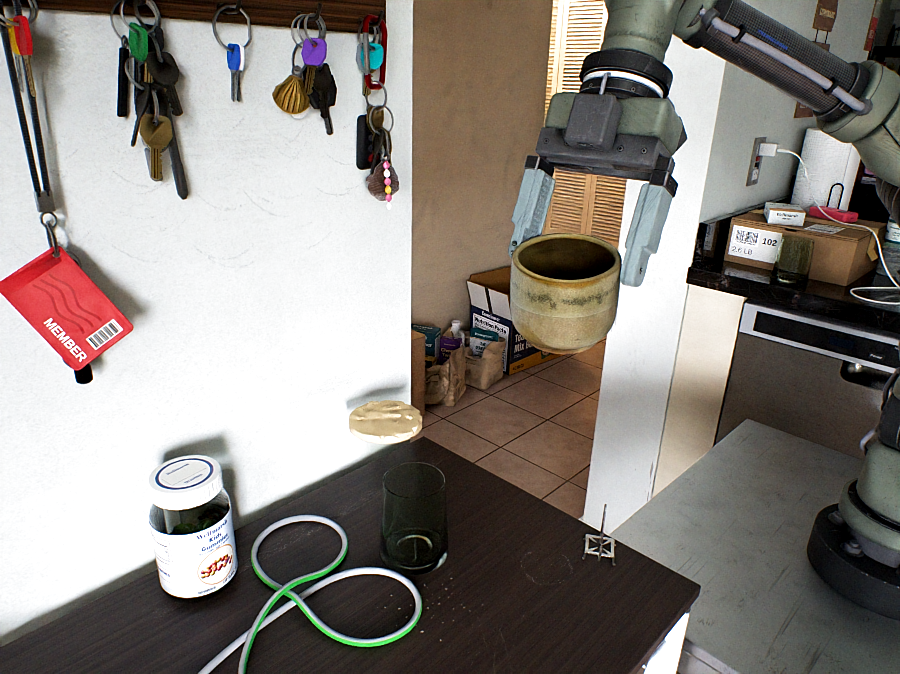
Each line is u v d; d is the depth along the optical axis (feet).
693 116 4.575
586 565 2.184
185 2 1.731
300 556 2.189
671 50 4.564
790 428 4.632
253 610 1.963
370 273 2.547
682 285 4.958
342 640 1.848
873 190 5.604
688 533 2.843
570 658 1.829
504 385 9.634
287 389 2.408
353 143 2.313
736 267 4.839
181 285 1.993
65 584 1.987
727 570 2.631
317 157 2.220
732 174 4.973
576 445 8.102
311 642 1.858
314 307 2.393
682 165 4.720
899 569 2.433
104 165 1.738
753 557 2.707
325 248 2.354
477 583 2.093
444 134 9.051
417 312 9.675
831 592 2.527
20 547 1.857
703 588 2.533
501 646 1.862
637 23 1.540
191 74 1.837
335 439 2.662
